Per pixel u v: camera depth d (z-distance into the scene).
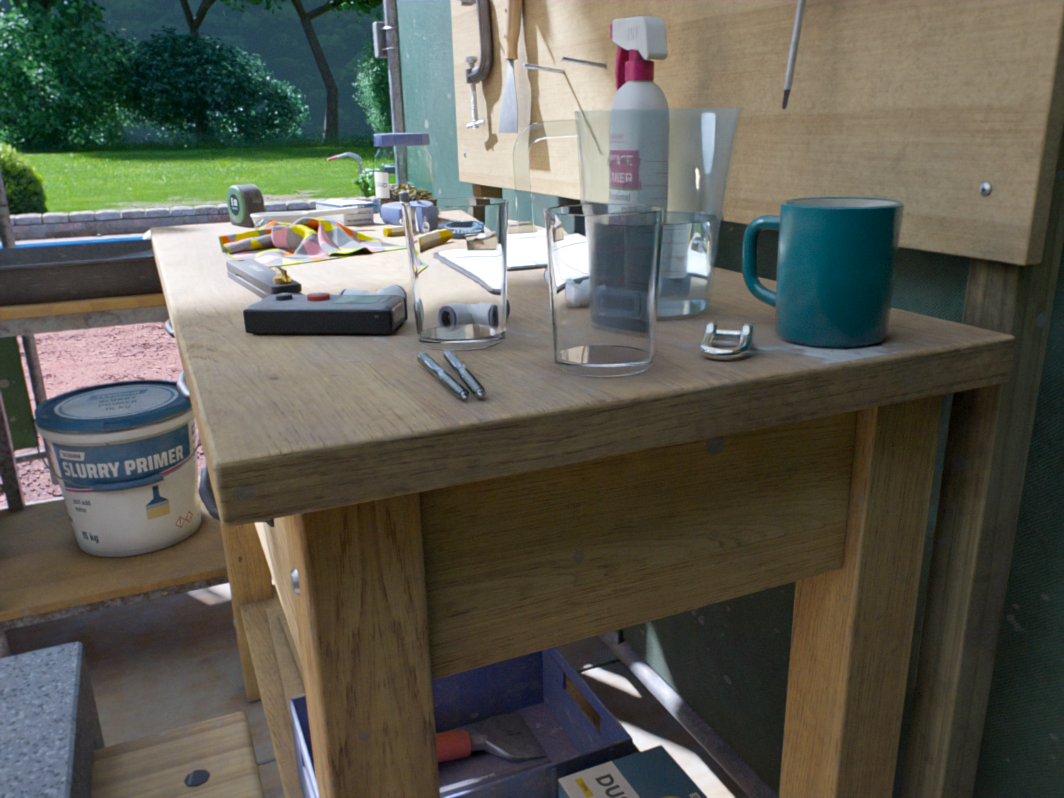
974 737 0.787
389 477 0.465
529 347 0.631
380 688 0.534
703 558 0.632
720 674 1.314
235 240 1.143
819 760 0.759
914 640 0.947
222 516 0.436
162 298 1.496
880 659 0.722
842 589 0.699
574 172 1.223
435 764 0.567
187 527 1.802
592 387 0.533
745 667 1.251
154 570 1.682
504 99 1.344
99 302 1.458
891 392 0.599
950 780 0.791
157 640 1.887
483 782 1.123
